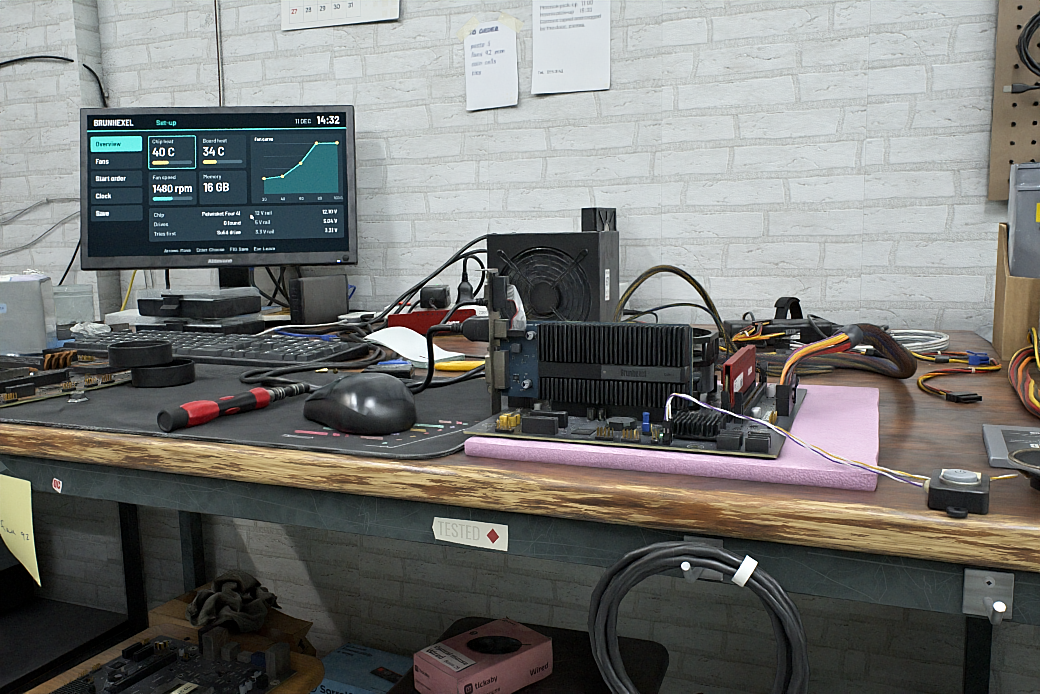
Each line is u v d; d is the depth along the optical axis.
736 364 0.663
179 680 1.052
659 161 1.404
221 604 1.629
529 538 0.590
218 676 1.070
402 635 1.722
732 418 0.654
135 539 1.830
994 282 1.247
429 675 0.980
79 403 0.832
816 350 0.685
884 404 0.768
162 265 1.504
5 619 1.868
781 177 1.337
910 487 0.532
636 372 0.638
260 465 0.657
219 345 1.121
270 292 1.730
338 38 1.595
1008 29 1.180
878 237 1.296
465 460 0.614
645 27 1.383
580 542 0.576
